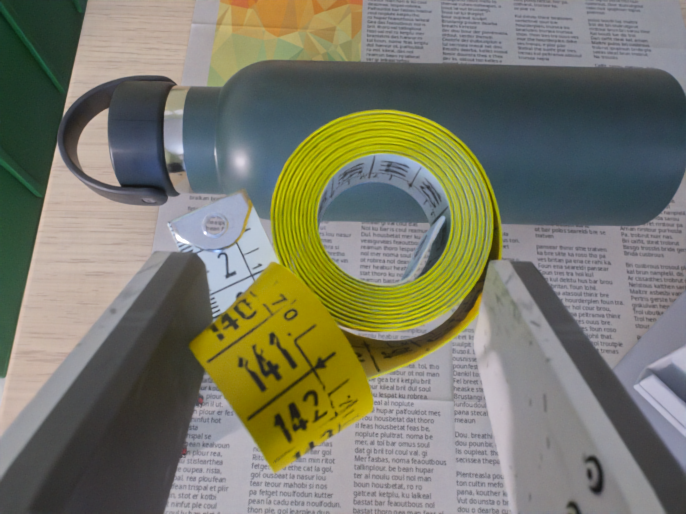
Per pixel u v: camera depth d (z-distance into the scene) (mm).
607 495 51
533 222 240
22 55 400
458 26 317
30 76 411
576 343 70
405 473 230
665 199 223
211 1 319
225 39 309
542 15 321
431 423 238
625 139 211
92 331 70
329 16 317
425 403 241
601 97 214
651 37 317
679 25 321
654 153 213
